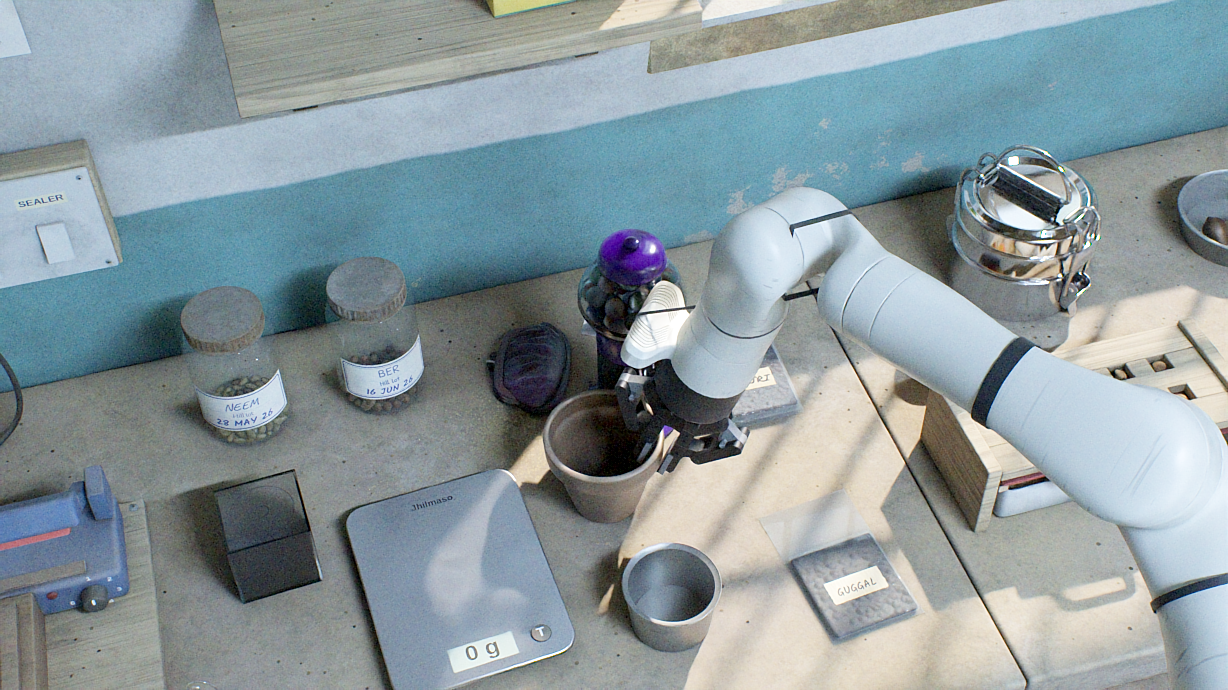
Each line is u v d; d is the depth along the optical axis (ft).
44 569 4.760
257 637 4.814
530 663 4.668
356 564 4.927
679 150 5.606
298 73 4.328
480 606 4.795
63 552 4.815
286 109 4.327
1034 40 5.714
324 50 4.396
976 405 3.551
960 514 5.059
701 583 4.810
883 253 3.843
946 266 5.818
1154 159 6.182
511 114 5.283
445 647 4.702
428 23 4.470
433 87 5.117
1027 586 4.872
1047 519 5.039
